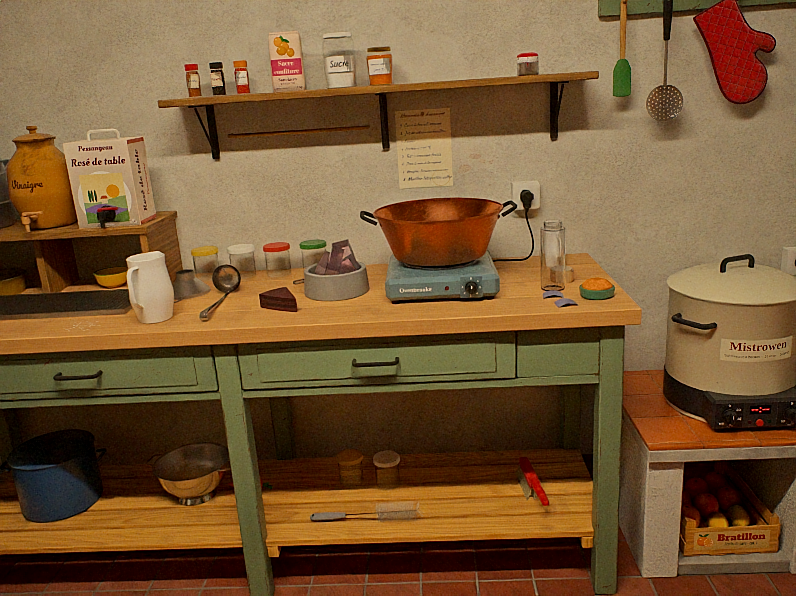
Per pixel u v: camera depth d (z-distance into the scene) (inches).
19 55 84.30
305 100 84.54
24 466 82.58
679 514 76.74
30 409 98.24
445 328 67.69
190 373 71.26
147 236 79.68
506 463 91.02
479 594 78.72
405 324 67.73
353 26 81.89
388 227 73.05
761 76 78.95
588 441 96.34
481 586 79.84
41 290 87.60
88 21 82.87
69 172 77.96
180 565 86.89
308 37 82.44
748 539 79.15
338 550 87.68
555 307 68.34
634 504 81.10
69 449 85.32
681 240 87.74
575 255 87.21
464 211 81.73
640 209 86.81
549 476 87.24
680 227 87.27
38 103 85.88
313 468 92.71
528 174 86.09
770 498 82.46
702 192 85.91
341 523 80.61
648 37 81.00
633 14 79.59
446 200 82.81
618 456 72.26
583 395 94.37
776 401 73.81
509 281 78.03
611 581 76.72
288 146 86.22
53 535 81.99
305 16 81.77
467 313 68.31
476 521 79.33
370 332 68.11
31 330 72.08
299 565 85.40
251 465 74.34
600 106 83.43
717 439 74.25
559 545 85.89
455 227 70.23
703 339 75.58
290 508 84.17
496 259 86.53
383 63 77.99
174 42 83.18
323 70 83.45
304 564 85.52
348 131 85.42
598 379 70.11
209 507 86.06
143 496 88.82
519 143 85.05
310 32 82.27
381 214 78.59
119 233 79.07
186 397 72.46
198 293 80.19
